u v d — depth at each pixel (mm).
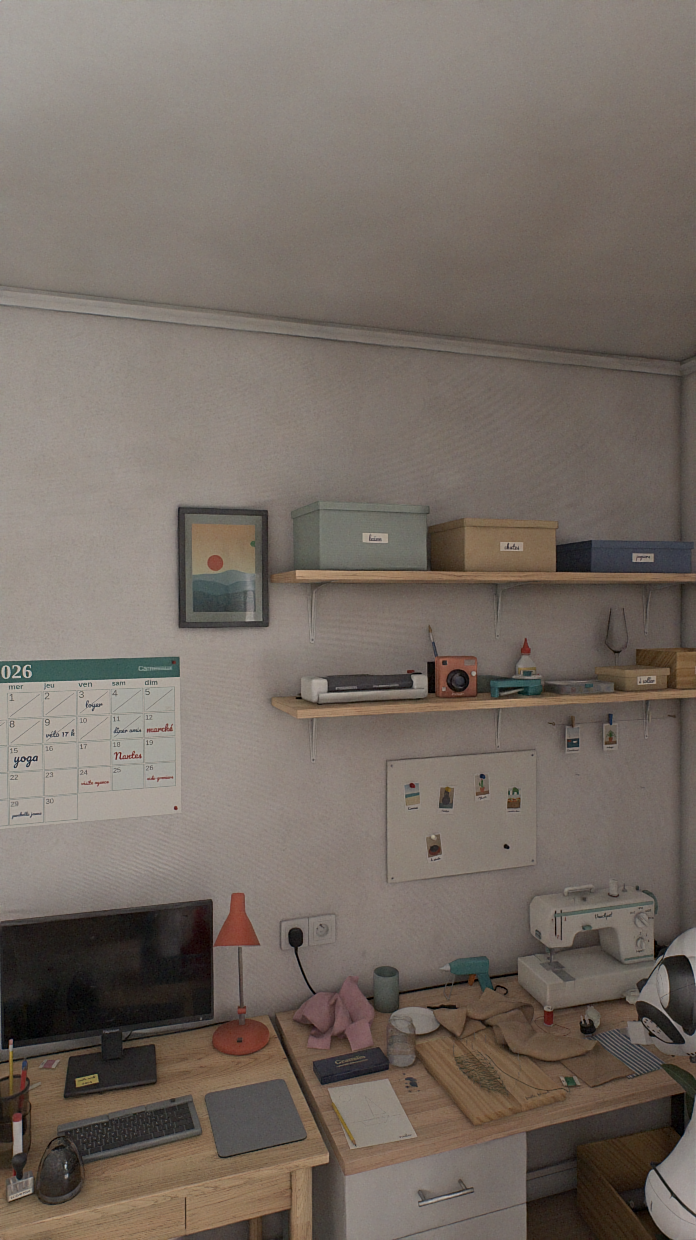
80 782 1998
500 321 2153
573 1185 2478
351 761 2232
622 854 2530
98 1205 1468
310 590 2184
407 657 2281
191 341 2072
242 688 2130
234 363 2108
